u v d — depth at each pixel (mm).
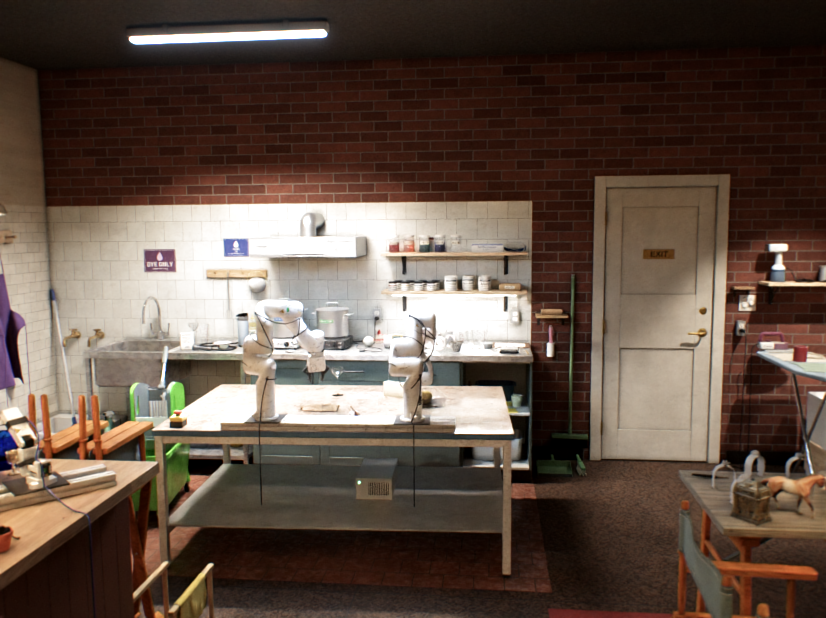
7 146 5369
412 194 5523
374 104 5480
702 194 5306
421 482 4458
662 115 5274
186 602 2945
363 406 4210
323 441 3709
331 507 4070
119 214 5782
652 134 5295
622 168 5343
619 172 5348
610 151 5339
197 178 5684
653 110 5276
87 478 2398
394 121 5478
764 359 5385
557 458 5615
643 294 5429
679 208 5344
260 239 5221
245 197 5660
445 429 3662
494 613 3386
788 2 4139
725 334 5395
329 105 5516
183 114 5640
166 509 3819
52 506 2266
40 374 5773
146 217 5761
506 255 5279
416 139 5475
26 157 5589
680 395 5490
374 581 3698
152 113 5665
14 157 5448
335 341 5226
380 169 5528
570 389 5513
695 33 4791
